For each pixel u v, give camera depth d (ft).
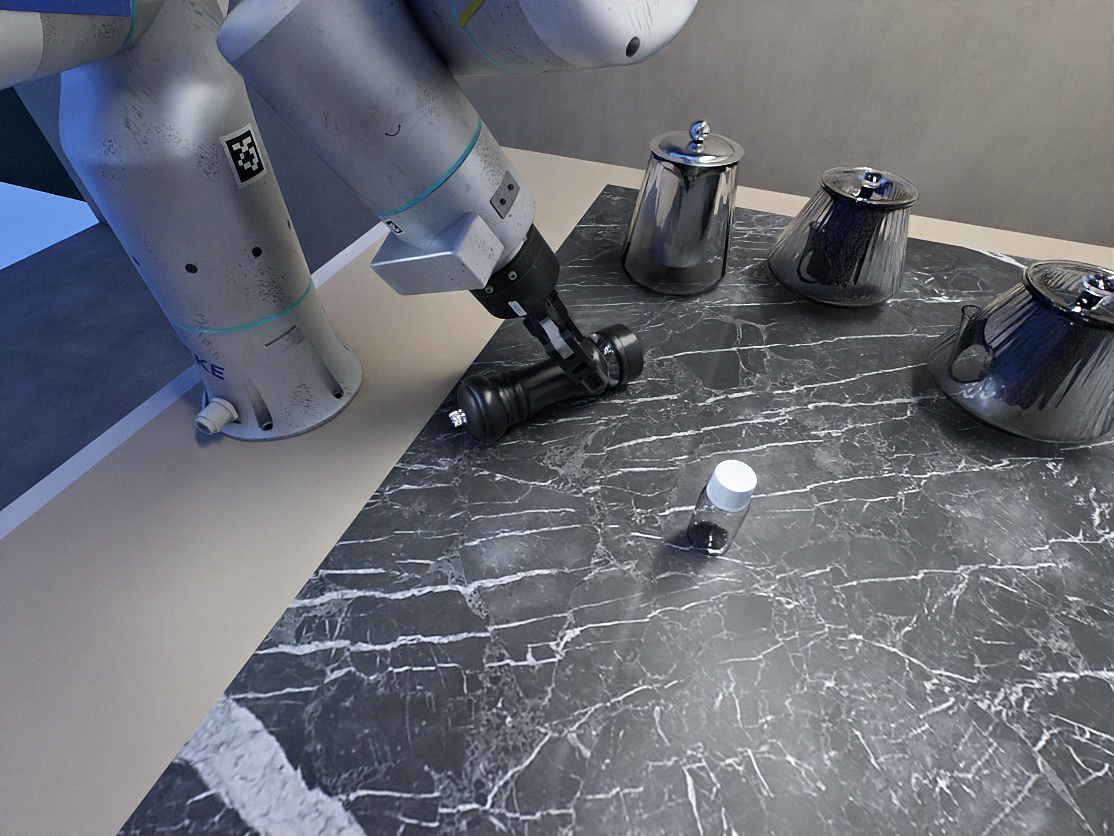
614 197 2.941
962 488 1.599
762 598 1.348
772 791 1.067
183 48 1.098
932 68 3.511
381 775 1.074
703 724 1.148
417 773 1.078
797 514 1.525
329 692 1.179
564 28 0.751
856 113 3.818
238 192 1.268
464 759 1.096
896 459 1.673
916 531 1.492
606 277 2.374
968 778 1.089
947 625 1.308
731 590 1.361
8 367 5.730
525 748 1.111
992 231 2.763
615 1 0.734
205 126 1.162
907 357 2.023
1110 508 1.558
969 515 1.533
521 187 1.246
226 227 1.282
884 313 2.221
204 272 1.320
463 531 1.467
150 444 1.673
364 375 1.912
